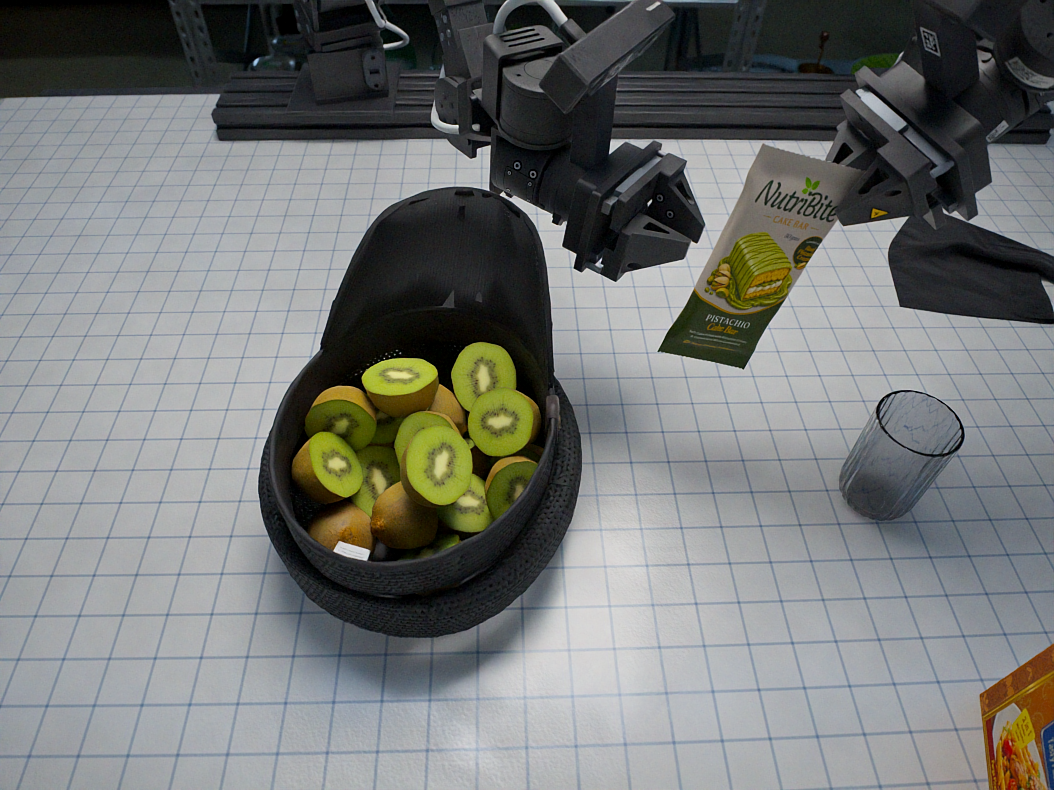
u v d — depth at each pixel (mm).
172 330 740
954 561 587
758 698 514
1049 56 379
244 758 481
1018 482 639
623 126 987
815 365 726
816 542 596
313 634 538
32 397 679
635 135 991
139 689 508
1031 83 414
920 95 451
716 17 3177
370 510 572
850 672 527
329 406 546
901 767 485
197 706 502
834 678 524
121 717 496
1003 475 643
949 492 630
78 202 881
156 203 881
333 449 546
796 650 537
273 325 748
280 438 517
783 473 640
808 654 535
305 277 797
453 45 599
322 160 948
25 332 735
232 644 531
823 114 976
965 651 538
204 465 633
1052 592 570
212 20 3065
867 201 464
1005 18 350
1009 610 560
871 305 786
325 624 543
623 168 538
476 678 519
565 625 546
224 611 548
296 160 947
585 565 579
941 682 523
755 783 477
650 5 496
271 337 736
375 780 474
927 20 410
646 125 988
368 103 955
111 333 736
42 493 611
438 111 639
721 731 499
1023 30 381
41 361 709
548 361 538
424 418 546
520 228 560
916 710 509
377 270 573
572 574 574
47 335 732
